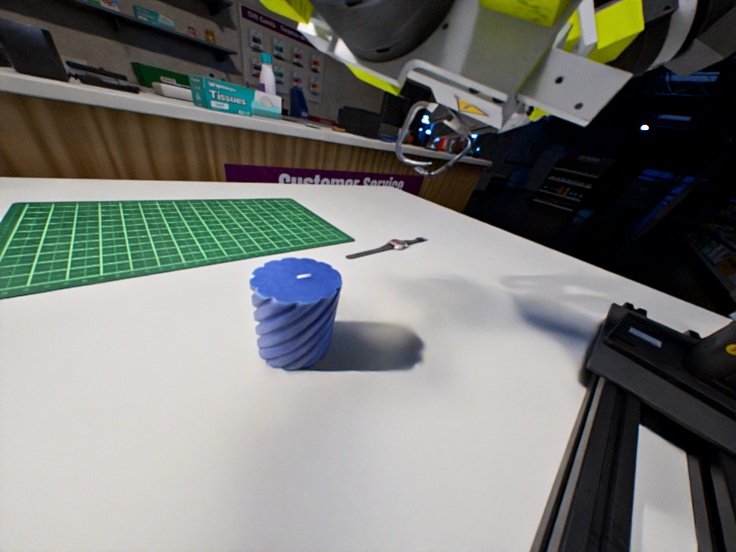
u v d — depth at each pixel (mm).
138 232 364
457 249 560
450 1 92
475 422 208
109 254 307
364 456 171
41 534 118
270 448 165
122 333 218
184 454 154
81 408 164
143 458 149
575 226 4681
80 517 125
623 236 4716
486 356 279
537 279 497
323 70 2838
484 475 175
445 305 353
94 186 484
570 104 101
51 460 140
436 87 118
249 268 341
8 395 163
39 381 174
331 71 2914
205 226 421
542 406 235
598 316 410
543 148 8827
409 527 144
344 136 953
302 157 926
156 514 130
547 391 252
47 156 549
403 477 165
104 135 583
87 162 592
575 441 199
